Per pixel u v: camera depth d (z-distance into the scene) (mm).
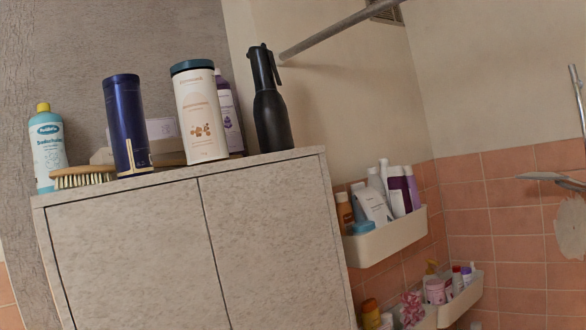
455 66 1334
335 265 830
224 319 657
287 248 757
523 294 1240
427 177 1422
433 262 1259
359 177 1201
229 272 674
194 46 1053
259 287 709
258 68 795
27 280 726
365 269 1166
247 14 1027
